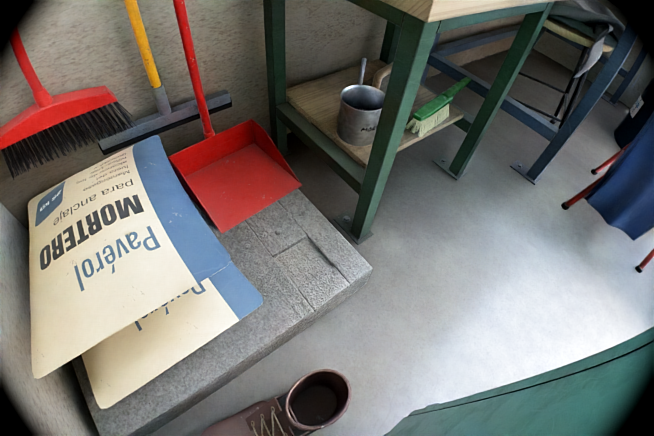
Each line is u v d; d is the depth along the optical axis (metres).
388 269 0.823
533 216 0.975
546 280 0.837
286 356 0.676
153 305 0.429
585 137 1.285
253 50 0.812
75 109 0.576
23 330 0.487
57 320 0.403
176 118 0.751
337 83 0.943
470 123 0.911
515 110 1.005
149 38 0.631
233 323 0.569
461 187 1.024
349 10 0.907
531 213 0.982
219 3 0.672
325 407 0.594
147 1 0.577
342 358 0.682
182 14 0.565
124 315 0.418
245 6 0.714
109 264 0.441
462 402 0.369
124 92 0.677
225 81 0.826
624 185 0.813
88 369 0.490
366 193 0.726
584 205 1.027
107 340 0.498
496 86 0.793
